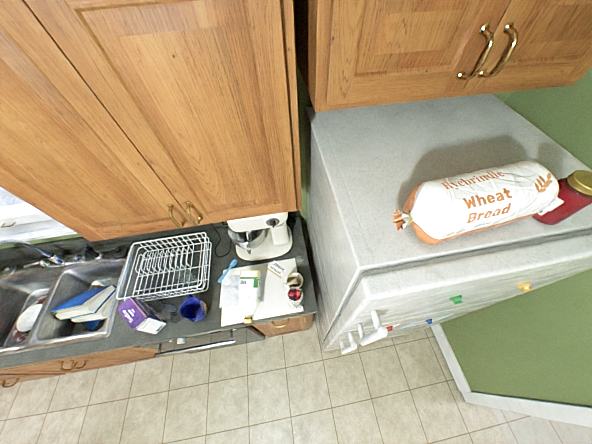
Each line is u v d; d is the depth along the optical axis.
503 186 0.423
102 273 1.390
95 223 0.770
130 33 0.388
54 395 1.661
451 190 0.417
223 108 0.524
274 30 0.420
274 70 0.476
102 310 1.190
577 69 0.593
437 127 0.743
